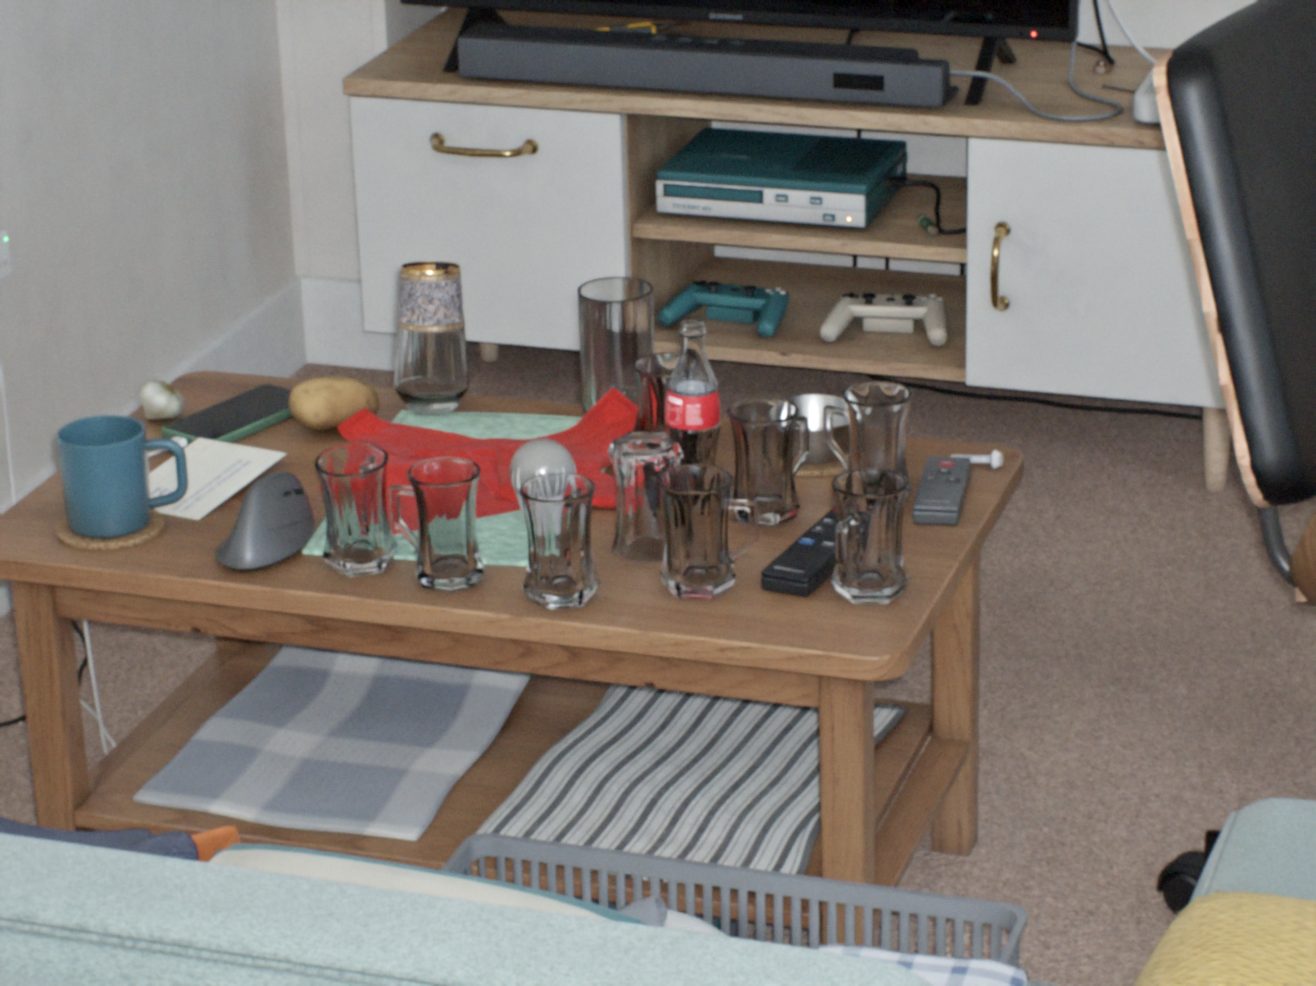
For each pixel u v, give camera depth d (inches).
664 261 177.13
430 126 171.76
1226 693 147.08
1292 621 153.70
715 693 117.21
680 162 172.57
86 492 122.59
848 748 115.85
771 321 172.44
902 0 167.76
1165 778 139.93
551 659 118.80
